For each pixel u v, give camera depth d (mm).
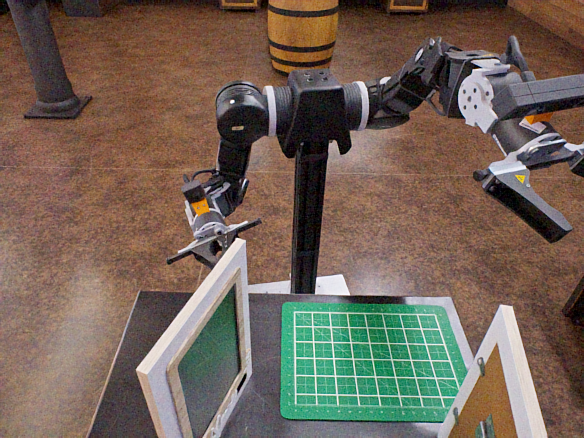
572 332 1921
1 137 3217
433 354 586
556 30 5516
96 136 3251
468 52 622
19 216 2497
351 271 2194
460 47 5054
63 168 2900
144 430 503
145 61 4527
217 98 906
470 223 2510
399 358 580
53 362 1766
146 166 2935
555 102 450
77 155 3033
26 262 2208
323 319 629
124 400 531
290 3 3770
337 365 570
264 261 2240
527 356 1822
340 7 6455
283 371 562
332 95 857
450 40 5260
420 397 537
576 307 1943
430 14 6215
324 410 523
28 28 3128
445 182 2839
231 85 887
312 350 588
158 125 3406
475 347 1853
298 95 849
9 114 3516
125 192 2697
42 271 2161
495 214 2580
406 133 3365
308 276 1198
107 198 2645
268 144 3197
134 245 2320
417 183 2825
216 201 846
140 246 2314
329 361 575
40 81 3366
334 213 2564
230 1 6021
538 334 1910
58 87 3421
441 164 3014
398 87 811
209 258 722
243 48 4905
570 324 1955
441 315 638
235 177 1056
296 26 3853
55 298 2027
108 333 1880
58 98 3454
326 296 666
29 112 3469
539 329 1931
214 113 3588
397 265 2232
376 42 5153
